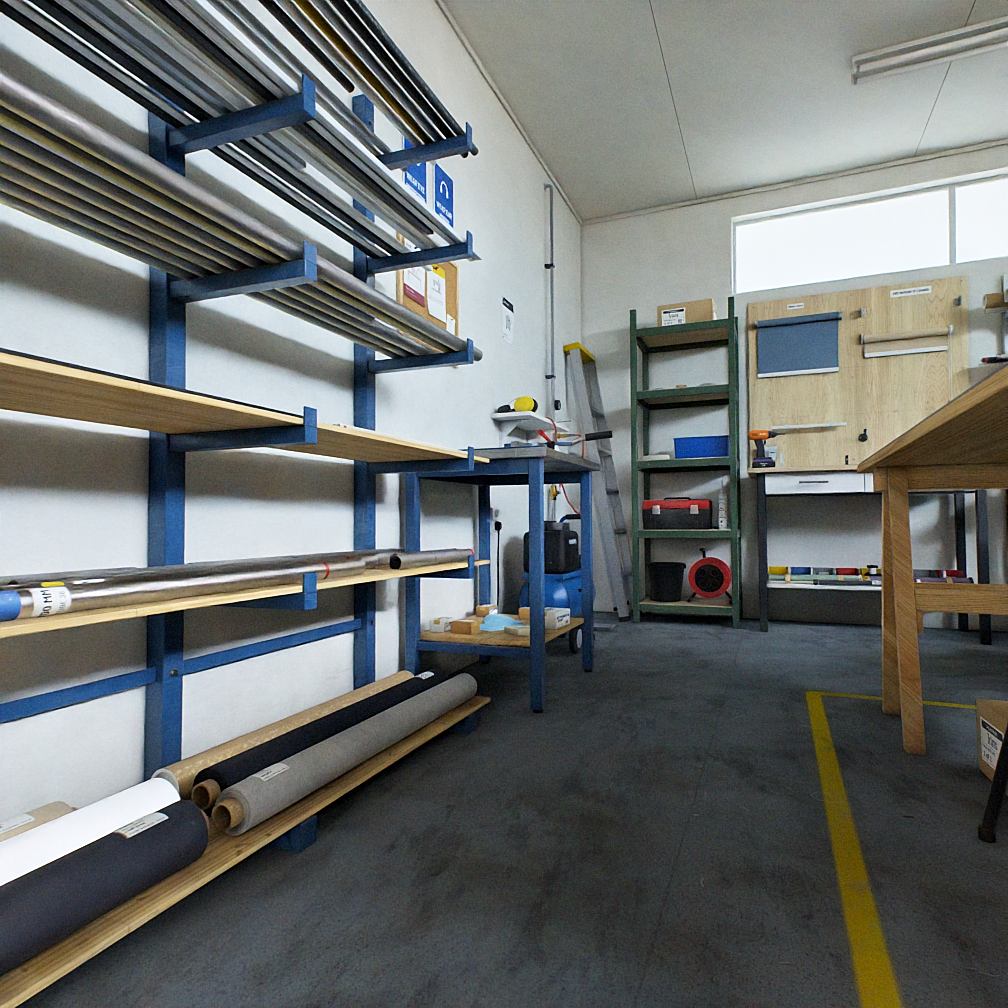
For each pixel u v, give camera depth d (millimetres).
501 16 2794
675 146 3750
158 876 1003
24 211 1104
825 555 4033
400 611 2347
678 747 1807
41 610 863
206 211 1101
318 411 1944
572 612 3140
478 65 3042
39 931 841
